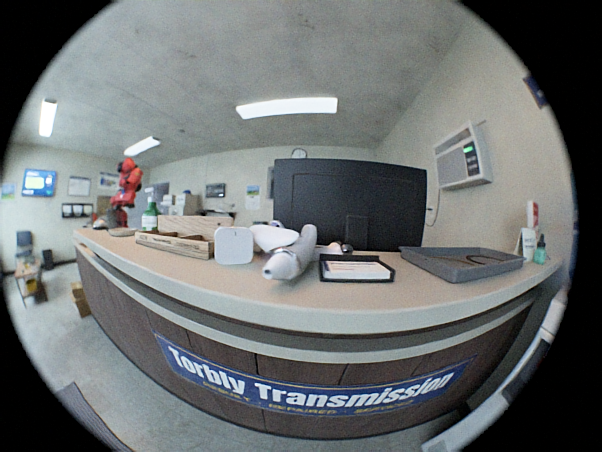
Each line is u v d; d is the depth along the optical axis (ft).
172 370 1.227
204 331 0.879
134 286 1.135
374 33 1.487
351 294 0.511
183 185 11.510
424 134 3.604
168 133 6.754
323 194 1.551
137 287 1.136
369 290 0.533
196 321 0.911
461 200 2.450
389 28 1.152
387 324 0.382
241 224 10.618
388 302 0.428
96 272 1.564
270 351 0.789
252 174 10.291
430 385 0.623
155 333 1.175
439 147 2.643
